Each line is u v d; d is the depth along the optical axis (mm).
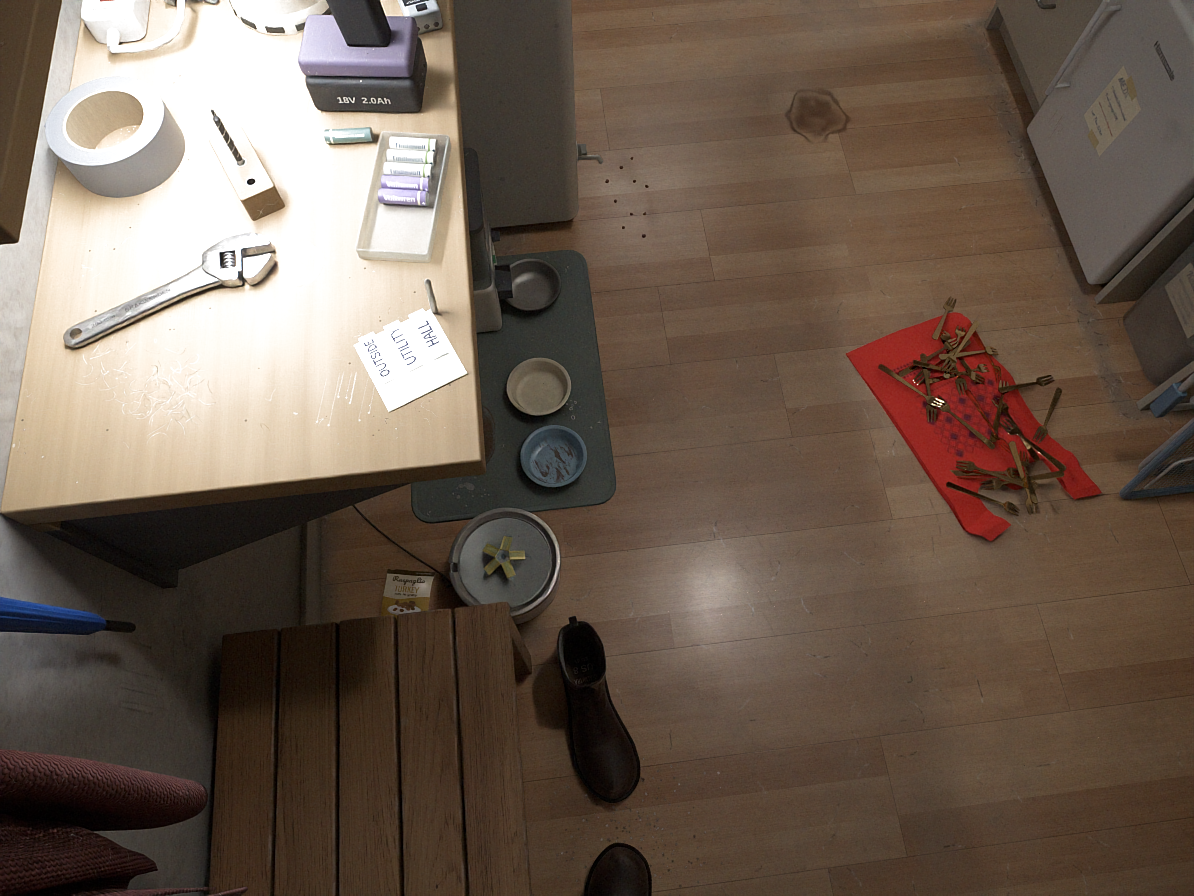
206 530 868
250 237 826
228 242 824
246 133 896
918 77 2101
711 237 1911
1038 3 1846
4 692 714
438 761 1057
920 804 1456
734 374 1776
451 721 1076
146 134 833
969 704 1521
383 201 849
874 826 1442
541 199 1796
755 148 2011
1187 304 1625
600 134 2024
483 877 1007
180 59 936
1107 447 1717
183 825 995
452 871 1010
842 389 1764
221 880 1004
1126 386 1771
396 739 1070
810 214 1937
